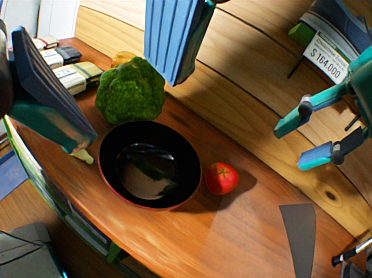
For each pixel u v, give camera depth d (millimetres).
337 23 163
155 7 50
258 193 376
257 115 414
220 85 421
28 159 469
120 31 465
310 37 184
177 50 57
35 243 441
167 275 201
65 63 385
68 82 316
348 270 247
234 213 313
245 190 367
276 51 320
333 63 181
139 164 287
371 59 67
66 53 393
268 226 319
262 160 467
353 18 137
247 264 244
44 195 706
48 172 226
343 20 152
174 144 302
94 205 224
